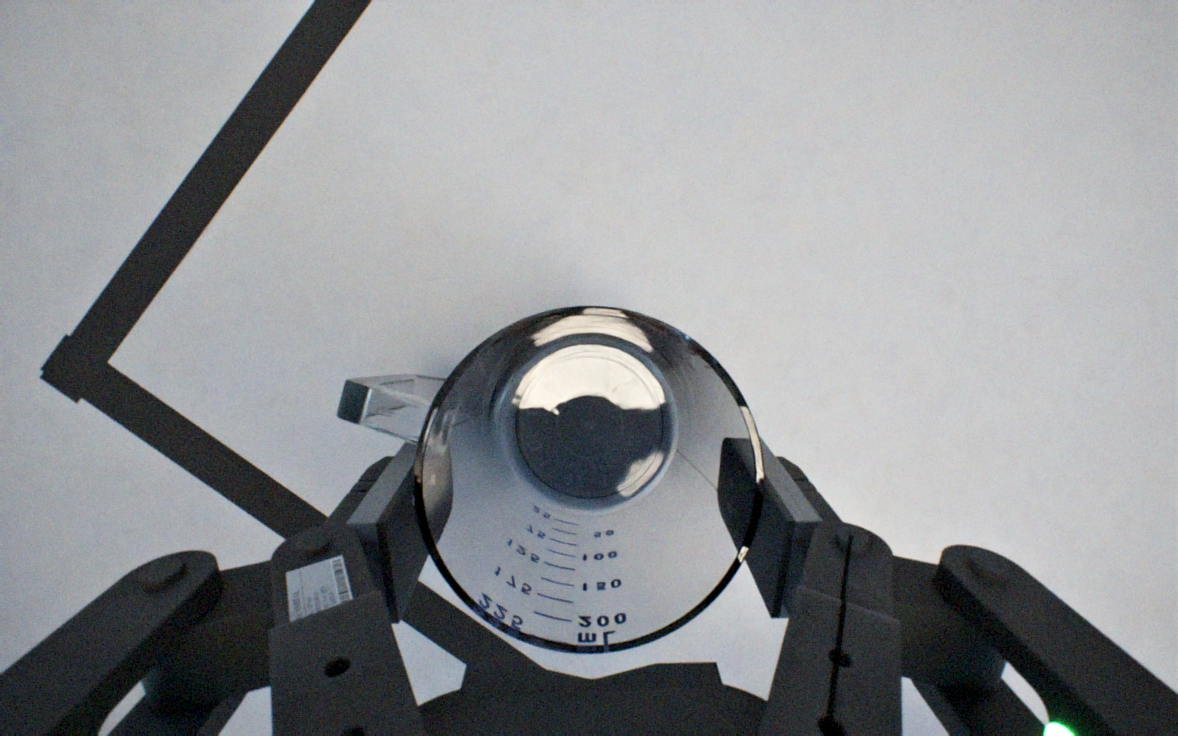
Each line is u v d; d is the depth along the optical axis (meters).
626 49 0.174
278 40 0.171
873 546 0.082
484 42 0.173
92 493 0.174
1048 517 0.185
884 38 0.177
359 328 0.175
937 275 0.180
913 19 0.177
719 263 0.178
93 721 0.056
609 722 0.055
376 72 0.172
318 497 0.176
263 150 0.172
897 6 0.177
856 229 0.179
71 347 0.172
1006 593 0.073
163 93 0.170
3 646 0.175
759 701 0.058
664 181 0.176
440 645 0.179
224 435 0.175
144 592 0.069
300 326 0.174
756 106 0.176
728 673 0.183
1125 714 0.056
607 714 0.055
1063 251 0.182
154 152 0.171
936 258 0.180
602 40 0.174
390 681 0.052
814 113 0.177
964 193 0.180
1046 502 0.185
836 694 0.052
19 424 0.172
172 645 0.066
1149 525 0.186
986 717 0.075
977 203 0.180
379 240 0.174
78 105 0.170
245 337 0.174
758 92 0.176
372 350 0.175
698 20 0.175
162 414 0.174
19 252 0.171
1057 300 0.182
